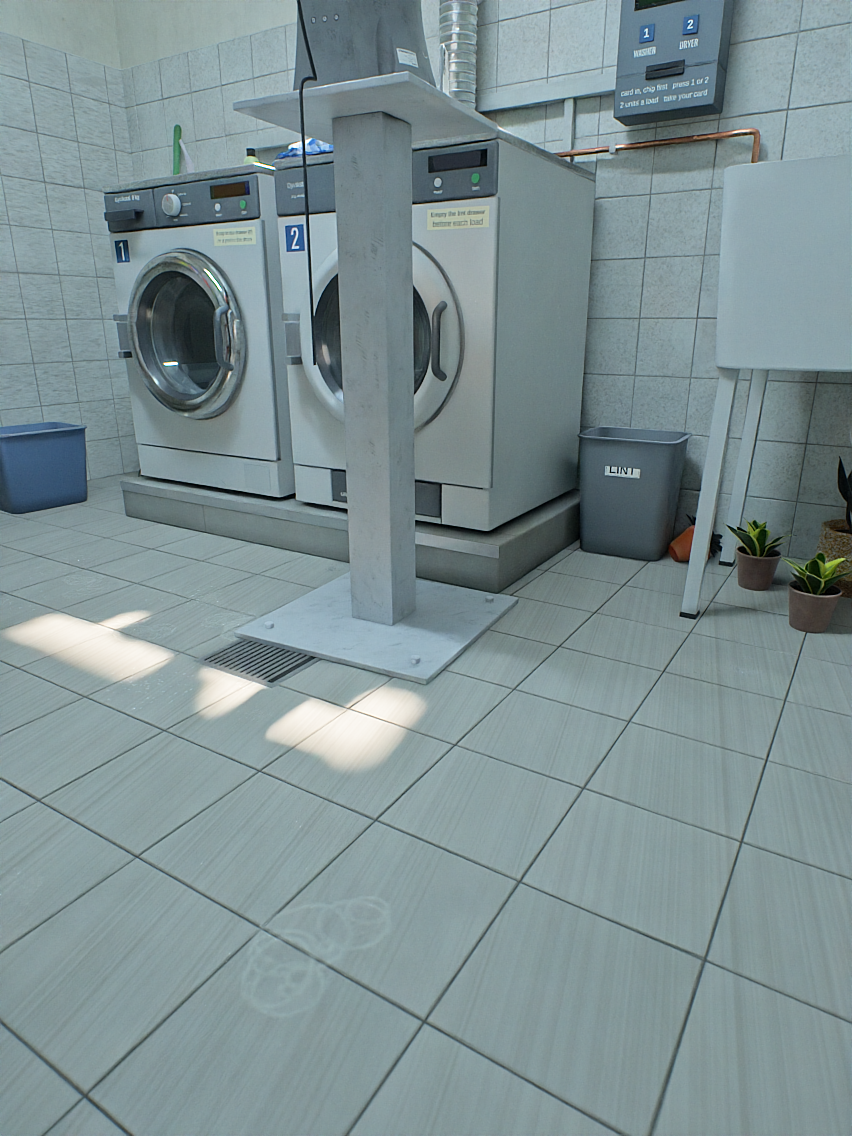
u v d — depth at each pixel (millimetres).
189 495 2151
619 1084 601
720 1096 592
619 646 1412
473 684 1264
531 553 1808
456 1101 588
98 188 2716
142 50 2640
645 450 1815
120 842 881
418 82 1053
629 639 1443
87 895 799
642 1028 649
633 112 1753
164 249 1987
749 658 1361
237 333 1893
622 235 1942
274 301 1880
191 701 1208
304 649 1370
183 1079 605
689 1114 579
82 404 2806
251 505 2023
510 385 1661
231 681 1275
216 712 1173
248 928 756
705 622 1524
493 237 1488
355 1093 594
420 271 1547
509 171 1491
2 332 2512
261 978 699
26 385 2612
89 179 2681
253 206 1783
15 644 1420
